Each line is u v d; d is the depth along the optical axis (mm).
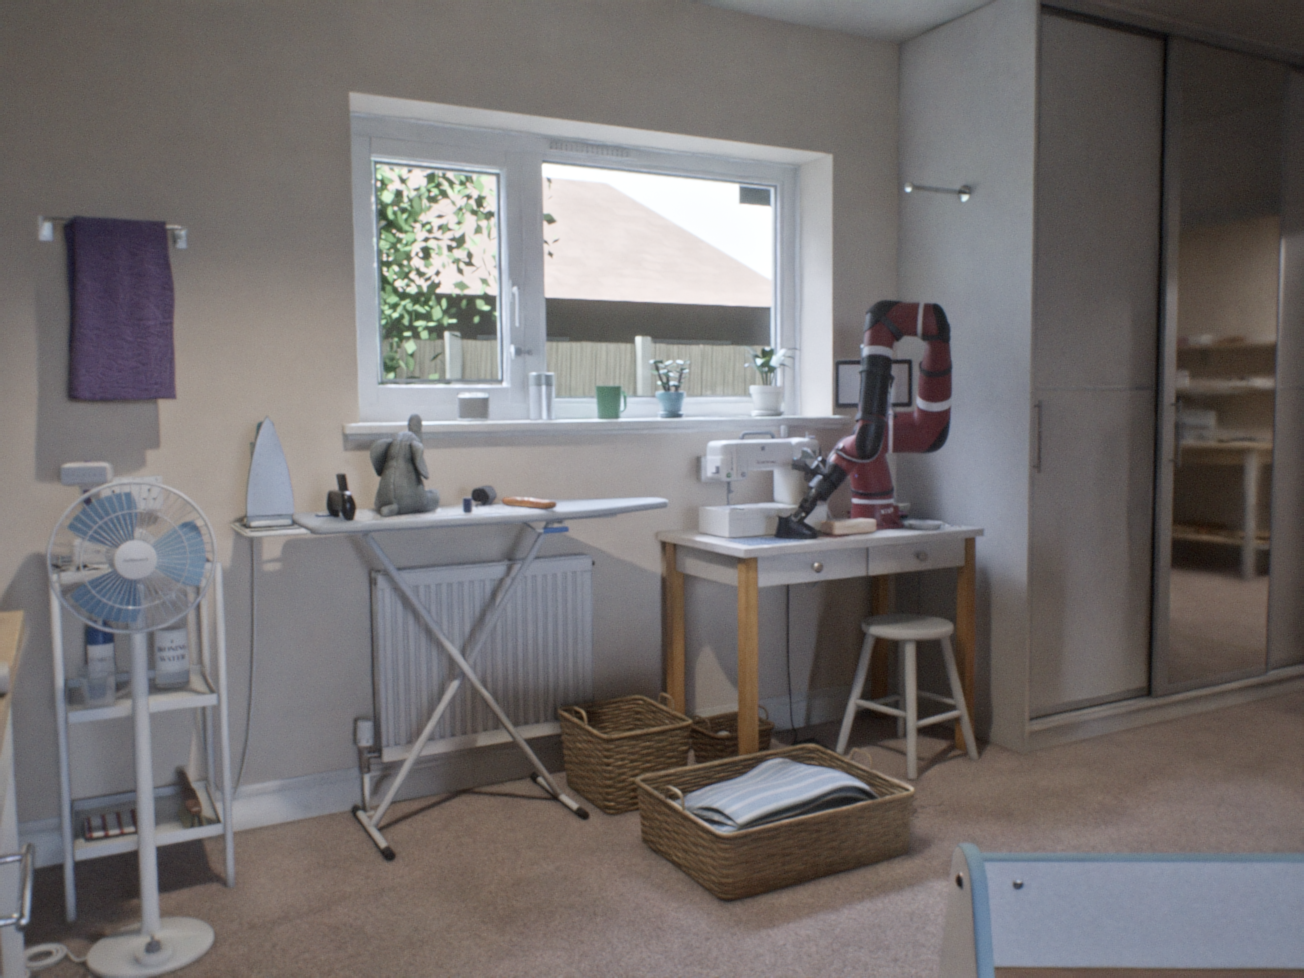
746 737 3171
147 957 2223
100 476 2559
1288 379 4232
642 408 3778
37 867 2754
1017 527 3551
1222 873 998
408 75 3101
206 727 2903
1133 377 3797
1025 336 3486
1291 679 4290
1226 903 1000
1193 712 4004
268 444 2750
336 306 3043
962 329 3728
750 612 3150
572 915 2465
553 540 3406
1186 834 2890
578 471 3433
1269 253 4063
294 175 2968
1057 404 3623
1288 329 4213
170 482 2865
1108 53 3638
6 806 1961
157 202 2810
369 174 3285
